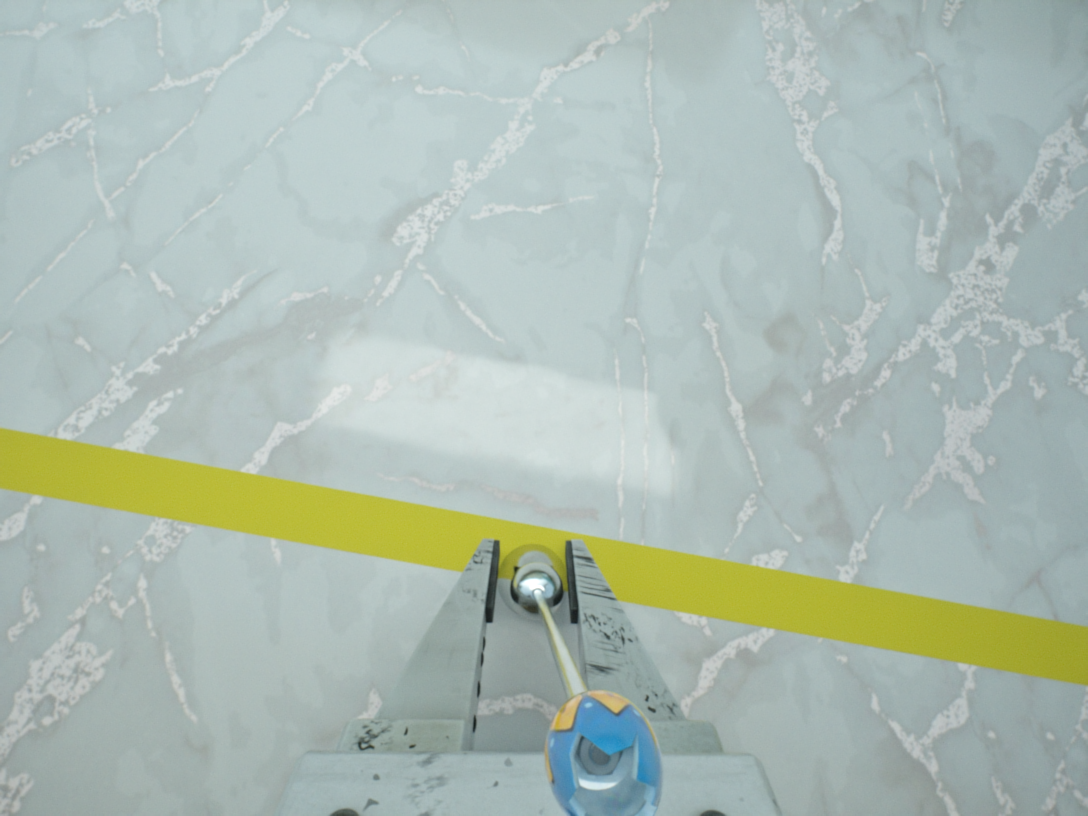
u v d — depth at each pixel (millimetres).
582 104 234
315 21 236
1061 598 196
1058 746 184
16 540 181
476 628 136
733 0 252
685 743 103
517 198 221
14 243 205
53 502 184
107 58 226
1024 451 208
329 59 232
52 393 193
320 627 180
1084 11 262
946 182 235
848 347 214
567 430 200
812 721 182
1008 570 197
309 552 185
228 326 202
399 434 196
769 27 249
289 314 204
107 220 209
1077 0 263
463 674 122
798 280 220
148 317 201
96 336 198
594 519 193
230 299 205
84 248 206
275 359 200
